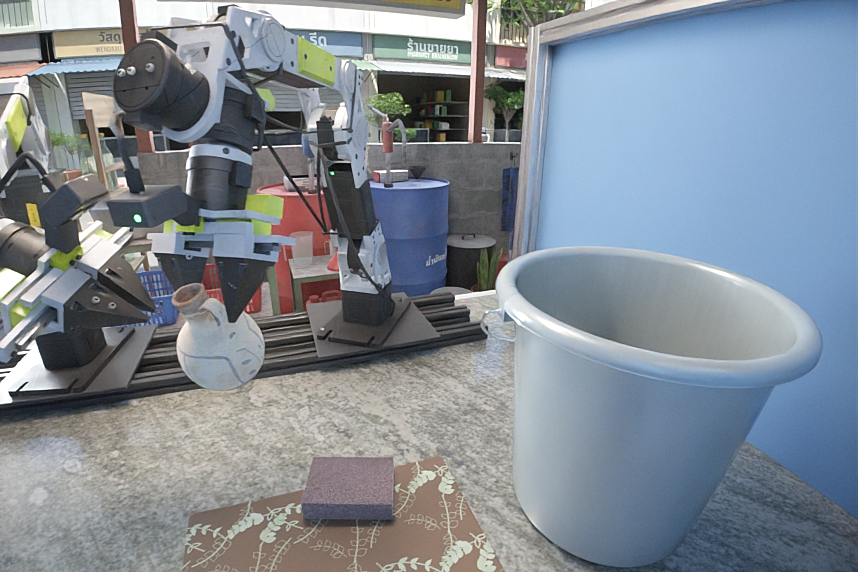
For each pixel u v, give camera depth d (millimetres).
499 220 3286
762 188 489
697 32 538
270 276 1521
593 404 314
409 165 2864
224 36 331
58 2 8020
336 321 800
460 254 2837
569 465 352
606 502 341
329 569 385
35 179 542
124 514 430
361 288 767
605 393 303
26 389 563
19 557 361
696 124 566
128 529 412
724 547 391
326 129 581
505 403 638
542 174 936
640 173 676
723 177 539
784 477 471
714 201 557
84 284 351
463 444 554
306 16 10094
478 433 574
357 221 686
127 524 418
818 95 408
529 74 869
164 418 590
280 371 701
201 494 465
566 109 830
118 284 380
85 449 519
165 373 651
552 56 846
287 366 708
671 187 622
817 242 434
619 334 516
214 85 333
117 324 371
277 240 337
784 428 486
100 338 678
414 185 2525
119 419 582
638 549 356
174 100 306
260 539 413
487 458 530
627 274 495
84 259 368
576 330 295
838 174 402
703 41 532
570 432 340
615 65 692
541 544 412
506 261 3136
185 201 329
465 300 1013
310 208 640
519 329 383
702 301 443
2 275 307
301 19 10078
